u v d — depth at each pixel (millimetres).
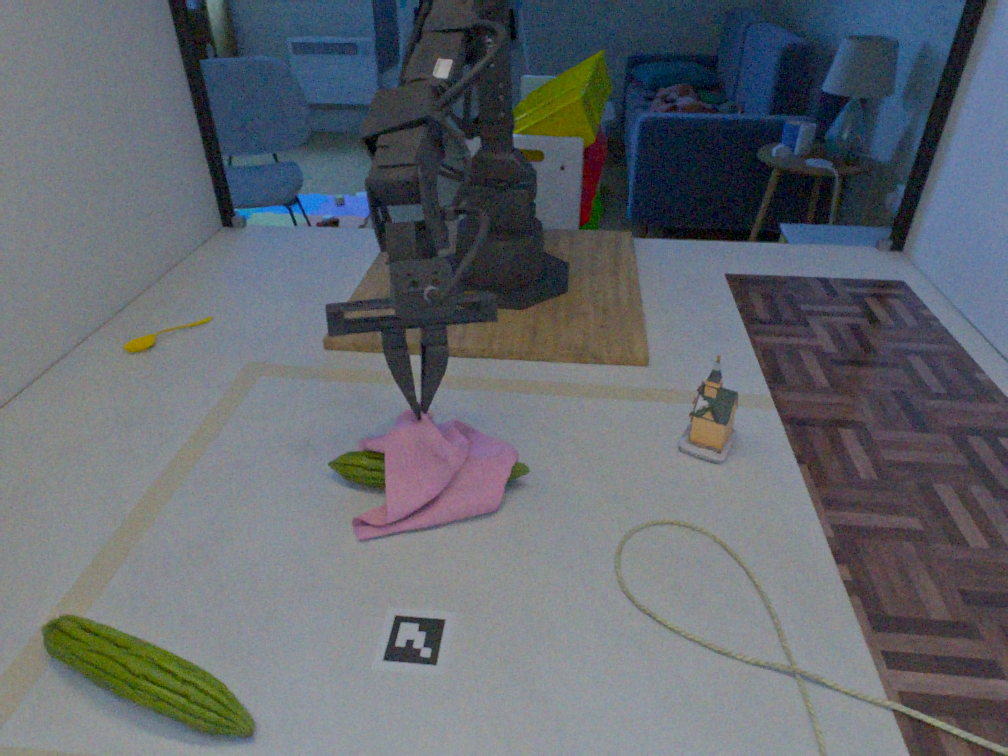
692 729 462
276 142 2735
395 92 615
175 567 582
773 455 702
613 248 1114
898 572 571
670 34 4349
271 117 2701
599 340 866
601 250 1107
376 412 767
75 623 496
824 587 561
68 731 463
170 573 576
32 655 511
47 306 839
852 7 2889
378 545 602
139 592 560
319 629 530
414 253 590
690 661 505
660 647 515
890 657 505
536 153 1711
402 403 781
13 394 795
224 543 604
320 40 4541
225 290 1028
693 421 688
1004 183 877
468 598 554
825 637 522
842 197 2865
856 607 542
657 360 857
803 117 2752
